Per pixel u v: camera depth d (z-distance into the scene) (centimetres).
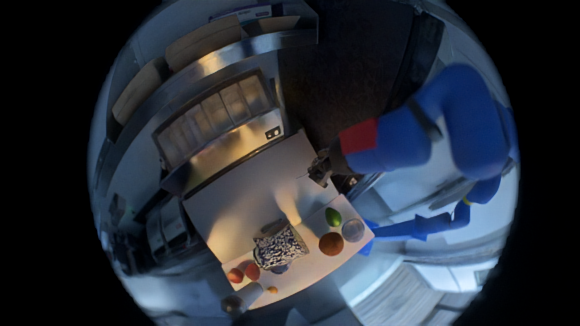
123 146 9.6
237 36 17.2
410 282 91.2
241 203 52.5
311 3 16.6
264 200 55.1
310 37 23.2
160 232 40.7
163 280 74.2
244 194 53.2
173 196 56.1
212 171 48.0
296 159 60.1
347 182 59.7
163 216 45.4
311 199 60.2
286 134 60.3
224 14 16.2
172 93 15.2
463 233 36.3
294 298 101.4
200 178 45.8
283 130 57.0
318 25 22.2
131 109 9.1
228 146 45.0
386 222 141.8
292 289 41.7
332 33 21.6
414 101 8.1
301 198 59.1
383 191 142.7
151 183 47.3
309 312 90.0
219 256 46.5
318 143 65.5
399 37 11.1
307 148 61.8
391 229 72.6
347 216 58.0
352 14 13.7
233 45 16.6
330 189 62.9
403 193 112.8
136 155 30.6
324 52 28.4
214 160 44.9
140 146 31.1
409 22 7.0
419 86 14.6
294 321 68.2
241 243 50.4
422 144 9.0
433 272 59.4
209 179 49.9
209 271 110.3
